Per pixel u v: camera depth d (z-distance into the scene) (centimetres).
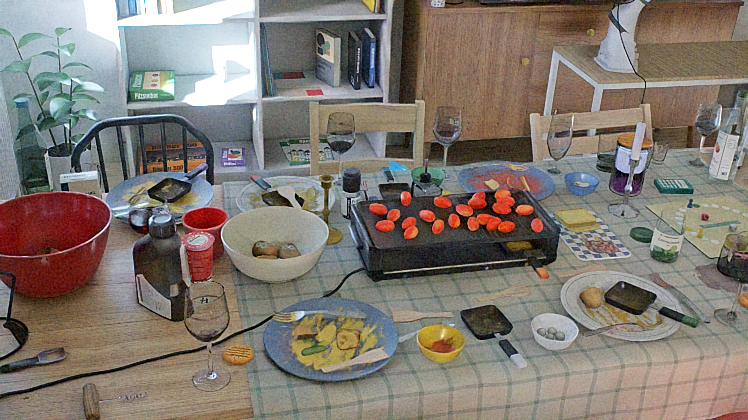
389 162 265.5
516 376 156.7
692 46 377.8
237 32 386.2
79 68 379.3
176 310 166.5
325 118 256.6
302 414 148.0
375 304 175.8
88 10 367.9
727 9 393.4
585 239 203.0
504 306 176.9
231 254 174.2
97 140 234.6
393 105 258.1
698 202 223.5
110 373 153.0
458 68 375.6
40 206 183.8
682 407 171.7
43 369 153.3
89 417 139.7
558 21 375.8
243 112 406.1
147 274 166.3
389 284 182.8
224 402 147.2
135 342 161.4
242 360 155.9
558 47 368.3
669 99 410.6
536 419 163.1
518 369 157.7
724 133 228.0
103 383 150.4
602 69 342.9
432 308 175.3
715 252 200.1
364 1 376.9
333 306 172.0
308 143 410.9
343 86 384.6
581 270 190.4
